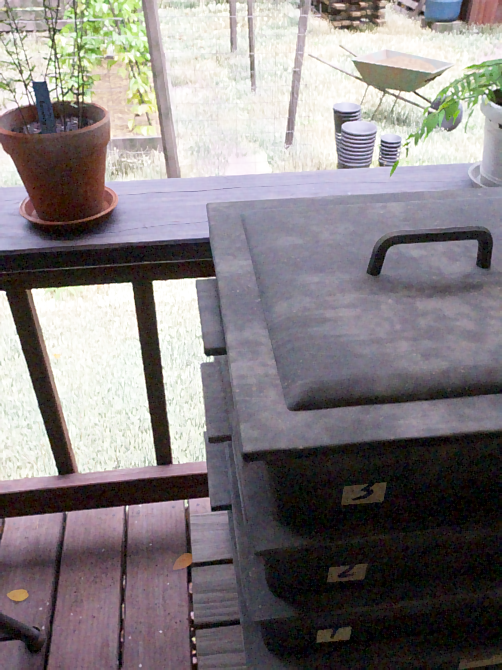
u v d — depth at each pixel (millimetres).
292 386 462
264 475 523
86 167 857
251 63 7067
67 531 1424
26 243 878
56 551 1382
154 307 1110
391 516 514
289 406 451
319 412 448
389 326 512
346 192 1012
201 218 939
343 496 479
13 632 1062
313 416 445
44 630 1237
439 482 489
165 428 1298
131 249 882
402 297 547
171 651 1203
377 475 469
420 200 737
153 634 1230
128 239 886
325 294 552
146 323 1127
